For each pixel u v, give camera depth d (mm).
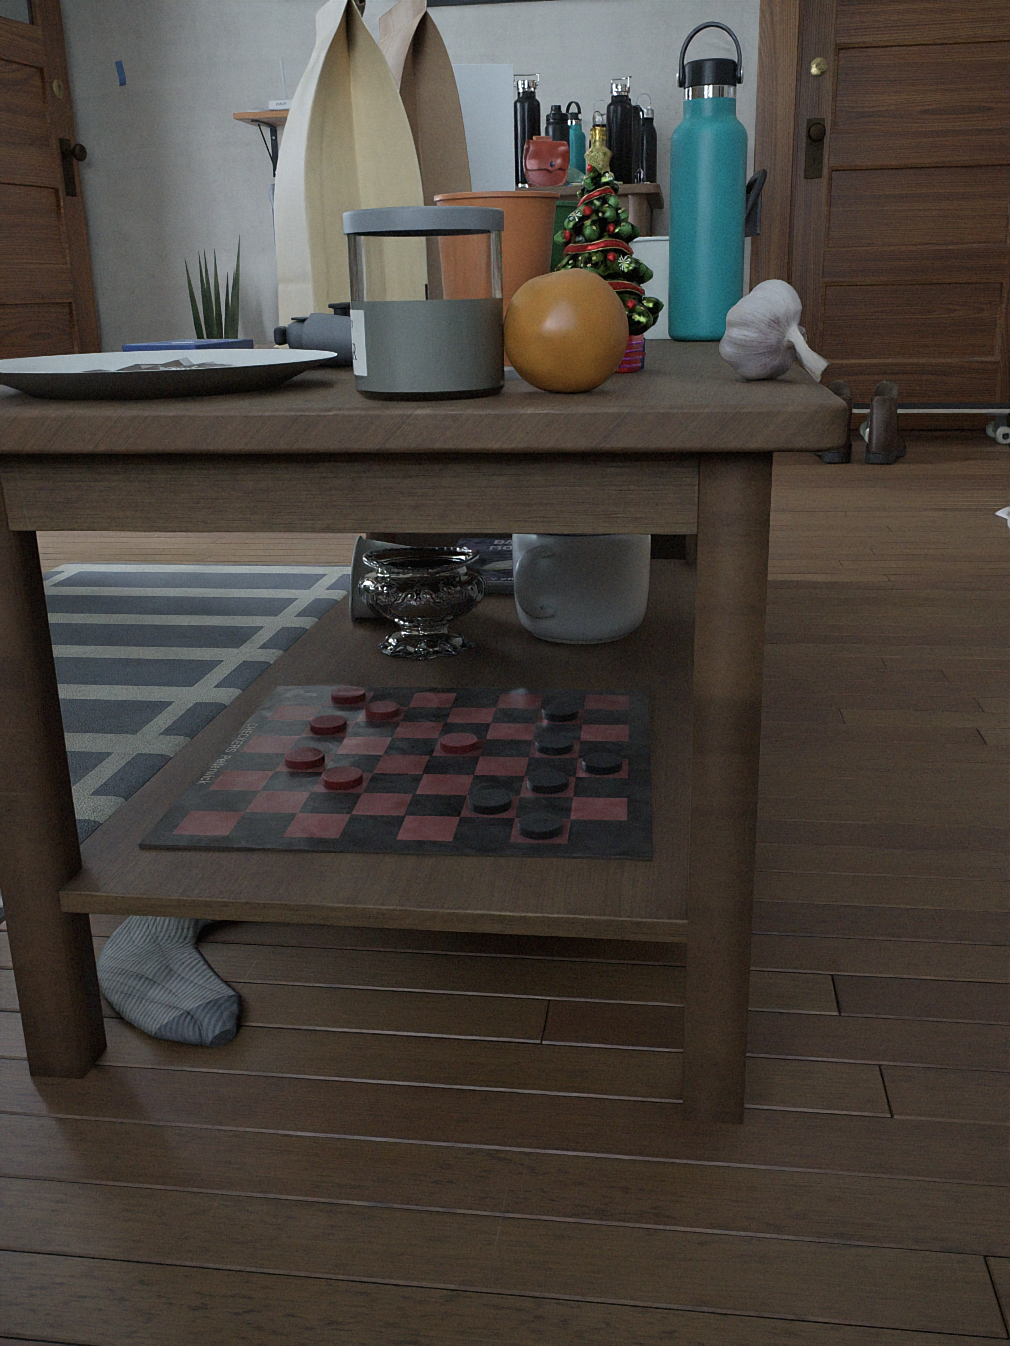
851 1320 638
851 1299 651
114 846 870
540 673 1232
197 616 2007
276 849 856
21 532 752
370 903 783
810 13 3817
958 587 2110
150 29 4013
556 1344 628
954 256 3972
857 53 3846
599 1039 878
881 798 1270
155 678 1693
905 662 1711
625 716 1097
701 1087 783
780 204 3904
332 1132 788
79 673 1722
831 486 3137
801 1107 802
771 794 1286
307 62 3980
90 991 855
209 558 2461
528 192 868
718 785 720
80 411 667
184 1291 666
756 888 1090
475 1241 696
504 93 1491
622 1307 649
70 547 2594
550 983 950
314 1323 644
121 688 1654
